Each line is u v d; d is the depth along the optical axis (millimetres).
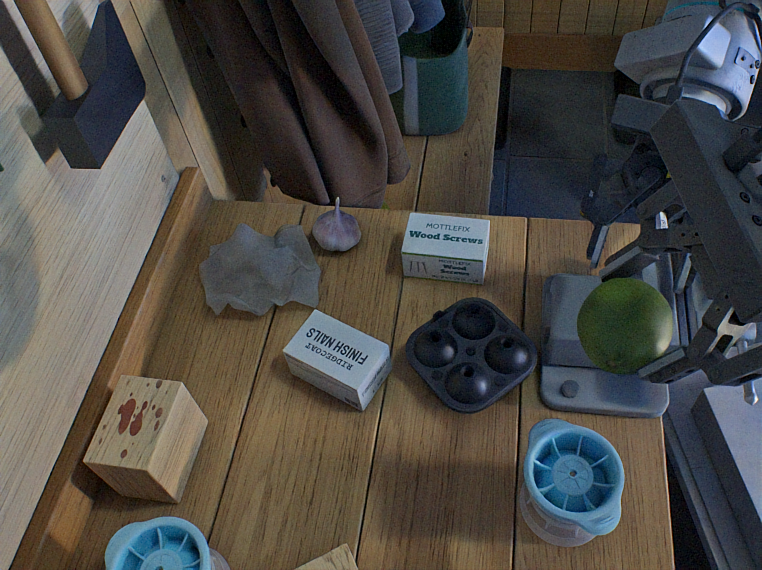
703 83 636
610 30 2310
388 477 704
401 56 1448
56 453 626
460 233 817
